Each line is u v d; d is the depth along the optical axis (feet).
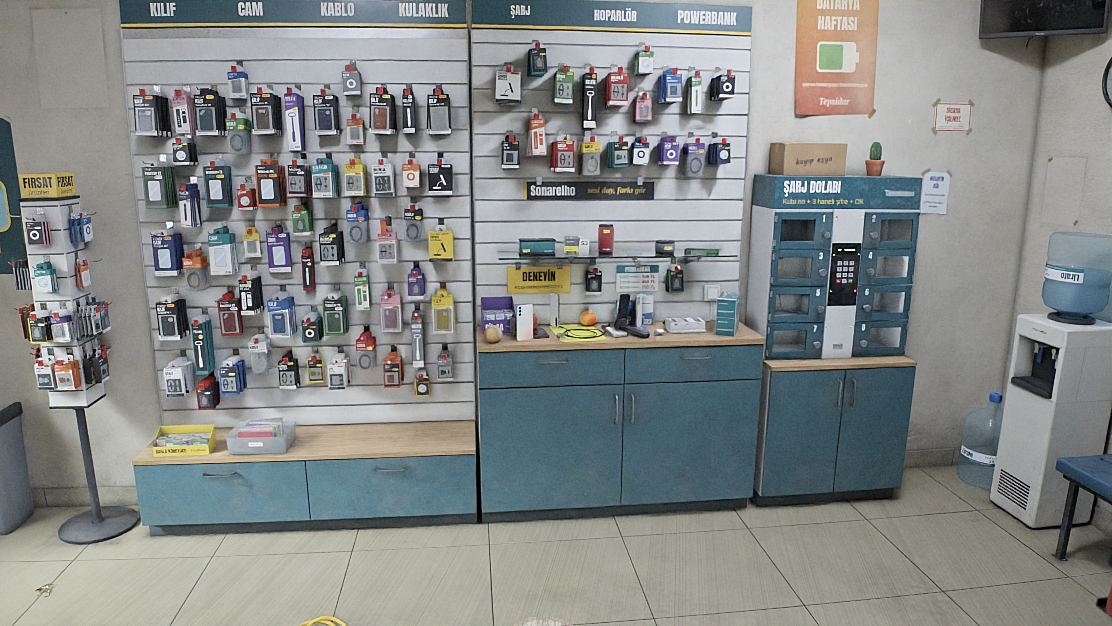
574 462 10.788
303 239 10.759
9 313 10.528
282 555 10.051
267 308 10.525
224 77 10.130
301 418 11.355
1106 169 10.441
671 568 9.825
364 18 10.190
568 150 10.344
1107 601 5.615
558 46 10.585
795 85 11.160
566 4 10.472
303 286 10.714
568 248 10.557
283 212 10.639
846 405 11.124
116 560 9.792
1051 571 9.576
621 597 9.174
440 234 10.585
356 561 9.939
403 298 11.132
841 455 11.308
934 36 11.270
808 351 11.185
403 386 11.437
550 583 9.476
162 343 10.842
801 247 10.798
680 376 10.686
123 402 11.029
